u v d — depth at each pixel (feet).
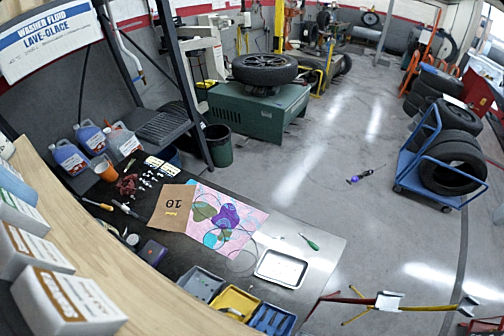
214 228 2.417
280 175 6.553
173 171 3.036
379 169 6.586
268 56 6.325
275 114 6.210
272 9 8.643
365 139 7.631
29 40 1.195
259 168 6.772
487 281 3.430
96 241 0.836
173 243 2.296
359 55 15.741
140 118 5.057
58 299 0.395
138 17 4.096
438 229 4.921
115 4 3.304
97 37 1.935
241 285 1.967
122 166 3.161
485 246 4.215
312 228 2.378
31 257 0.504
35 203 0.964
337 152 7.169
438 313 3.285
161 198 2.719
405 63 13.213
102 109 4.946
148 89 5.957
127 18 3.869
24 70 1.375
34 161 1.257
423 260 4.377
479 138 7.871
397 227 5.133
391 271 4.325
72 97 3.991
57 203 0.982
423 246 4.647
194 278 2.008
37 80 2.966
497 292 3.038
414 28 13.283
